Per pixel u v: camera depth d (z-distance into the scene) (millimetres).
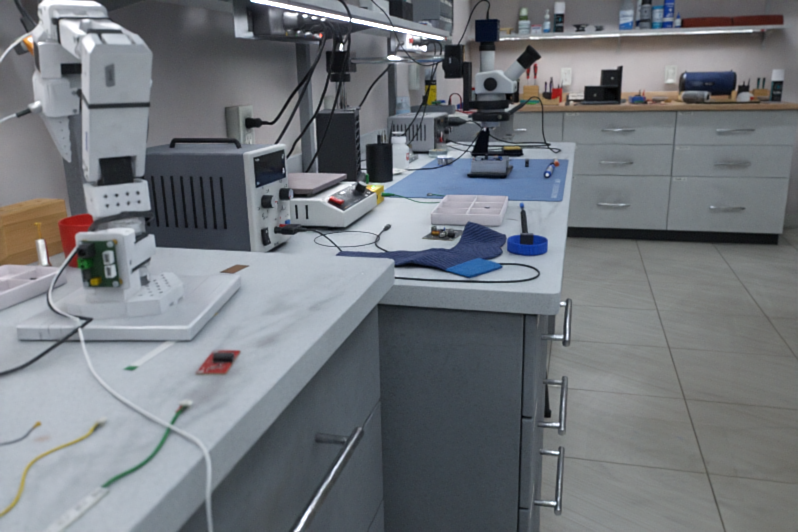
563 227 1230
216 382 522
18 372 548
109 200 657
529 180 1744
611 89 4299
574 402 2291
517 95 4746
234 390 508
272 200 1041
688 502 1754
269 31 1196
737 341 2765
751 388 2362
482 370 935
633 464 1927
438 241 1149
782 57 4415
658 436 2069
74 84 728
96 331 605
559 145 2541
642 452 1985
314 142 1911
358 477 833
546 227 1232
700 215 4240
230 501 513
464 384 947
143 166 673
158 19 1301
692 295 3331
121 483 395
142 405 488
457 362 941
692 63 4556
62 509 372
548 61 4782
